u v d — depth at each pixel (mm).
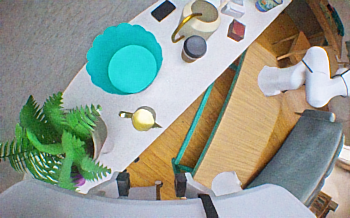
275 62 663
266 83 604
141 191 1040
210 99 1200
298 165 887
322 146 758
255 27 445
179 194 104
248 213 54
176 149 1205
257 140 696
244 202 64
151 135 432
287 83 472
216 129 657
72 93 376
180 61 419
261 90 664
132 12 369
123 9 322
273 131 1365
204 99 1049
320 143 796
